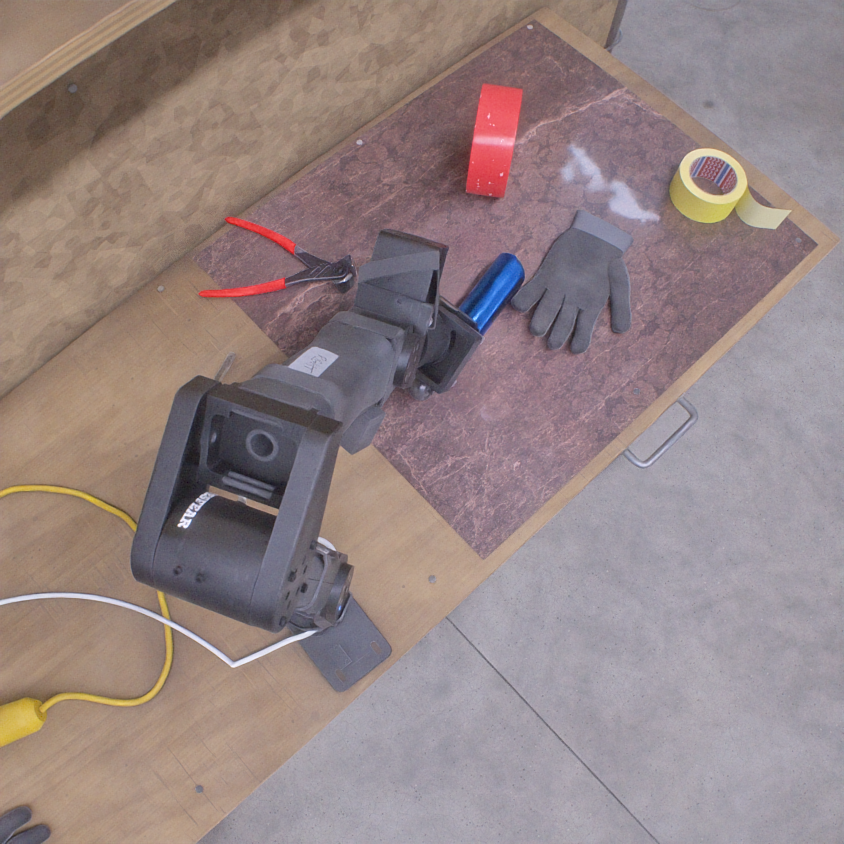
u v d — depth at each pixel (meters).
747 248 0.859
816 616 1.635
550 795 1.542
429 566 0.762
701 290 0.843
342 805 1.540
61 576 0.761
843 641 1.620
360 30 0.769
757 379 1.787
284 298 0.842
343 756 1.566
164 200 0.769
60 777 0.709
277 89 0.756
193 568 0.355
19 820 0.682
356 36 0.773
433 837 1.522
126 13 0.400
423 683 1.605
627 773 1.552
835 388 1.781
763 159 1.963
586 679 1.604
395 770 1.558
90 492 0.785
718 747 1.564
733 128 1.991
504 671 1.610
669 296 0.841
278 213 0.872
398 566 0.763
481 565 0.762
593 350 0.823
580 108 0.913
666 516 1.698
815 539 1.681
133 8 0.400
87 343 0.831
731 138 1.981
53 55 0.388
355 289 0.844
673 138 0.902
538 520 0.774
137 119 0.656
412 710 1.590
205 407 0.358
